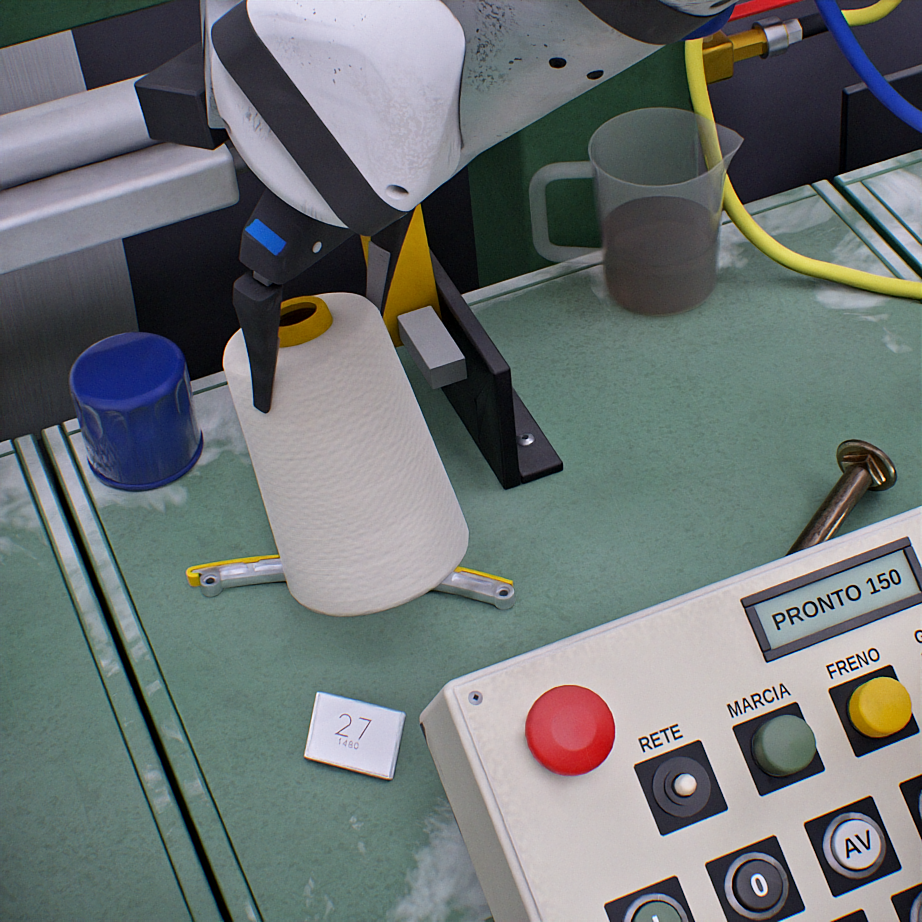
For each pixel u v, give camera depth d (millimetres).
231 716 1236
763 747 955
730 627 987
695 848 954
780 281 1504
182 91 1021
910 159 1604
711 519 1332
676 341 1462
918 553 1014
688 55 1445
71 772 1211
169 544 1345
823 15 662
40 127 1302
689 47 1443
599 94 1486
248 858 1159
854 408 1400
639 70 1487
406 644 1269
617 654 974
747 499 1343
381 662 1260
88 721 1239
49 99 1700
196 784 1199
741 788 966
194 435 1387
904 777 980
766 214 1564
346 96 754
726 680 979
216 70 787
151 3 1353
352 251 1883
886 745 983
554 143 1496
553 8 697
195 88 1019
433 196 1854
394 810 1177
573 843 945
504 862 951
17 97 1689
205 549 1340
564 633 1268
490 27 715
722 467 1366
